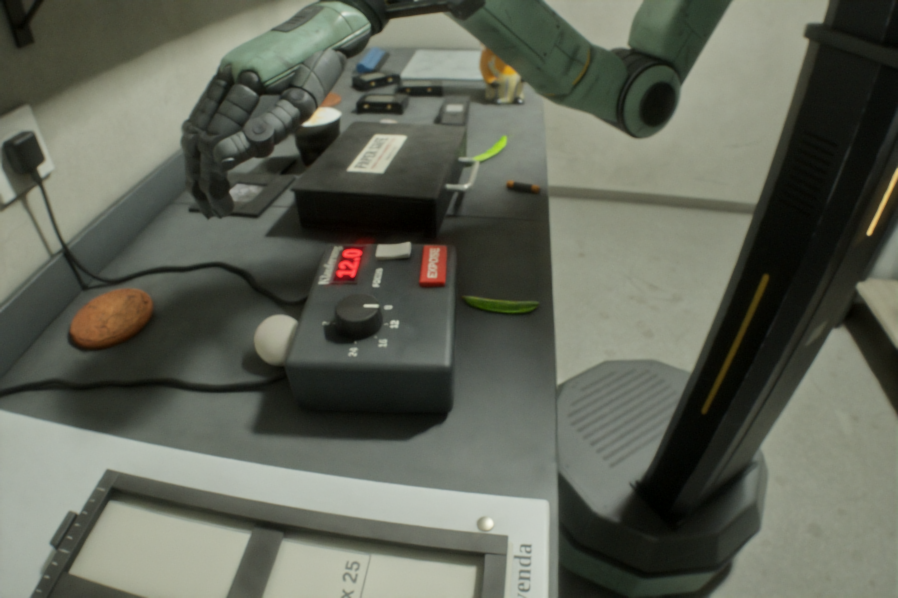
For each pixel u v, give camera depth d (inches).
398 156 28.42
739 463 36.65
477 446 16.79
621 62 22.12
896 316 57.97
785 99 80.60
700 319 71.11
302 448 16.66
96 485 12.99
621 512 38.21
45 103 20.23
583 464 41.77
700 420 31.60
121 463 14.77
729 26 75.01
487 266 24.63
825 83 18.64
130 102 25.99
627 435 43.94
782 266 23.38
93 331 20.38
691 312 72.32
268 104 41.38
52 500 13.54
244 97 13.88
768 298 24.64
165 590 11.26
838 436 54.33
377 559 12.21
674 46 22.56
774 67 77.66
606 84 22.43
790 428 55.70
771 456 52.87
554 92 22.07
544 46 20.23
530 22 19.50
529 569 12.59
